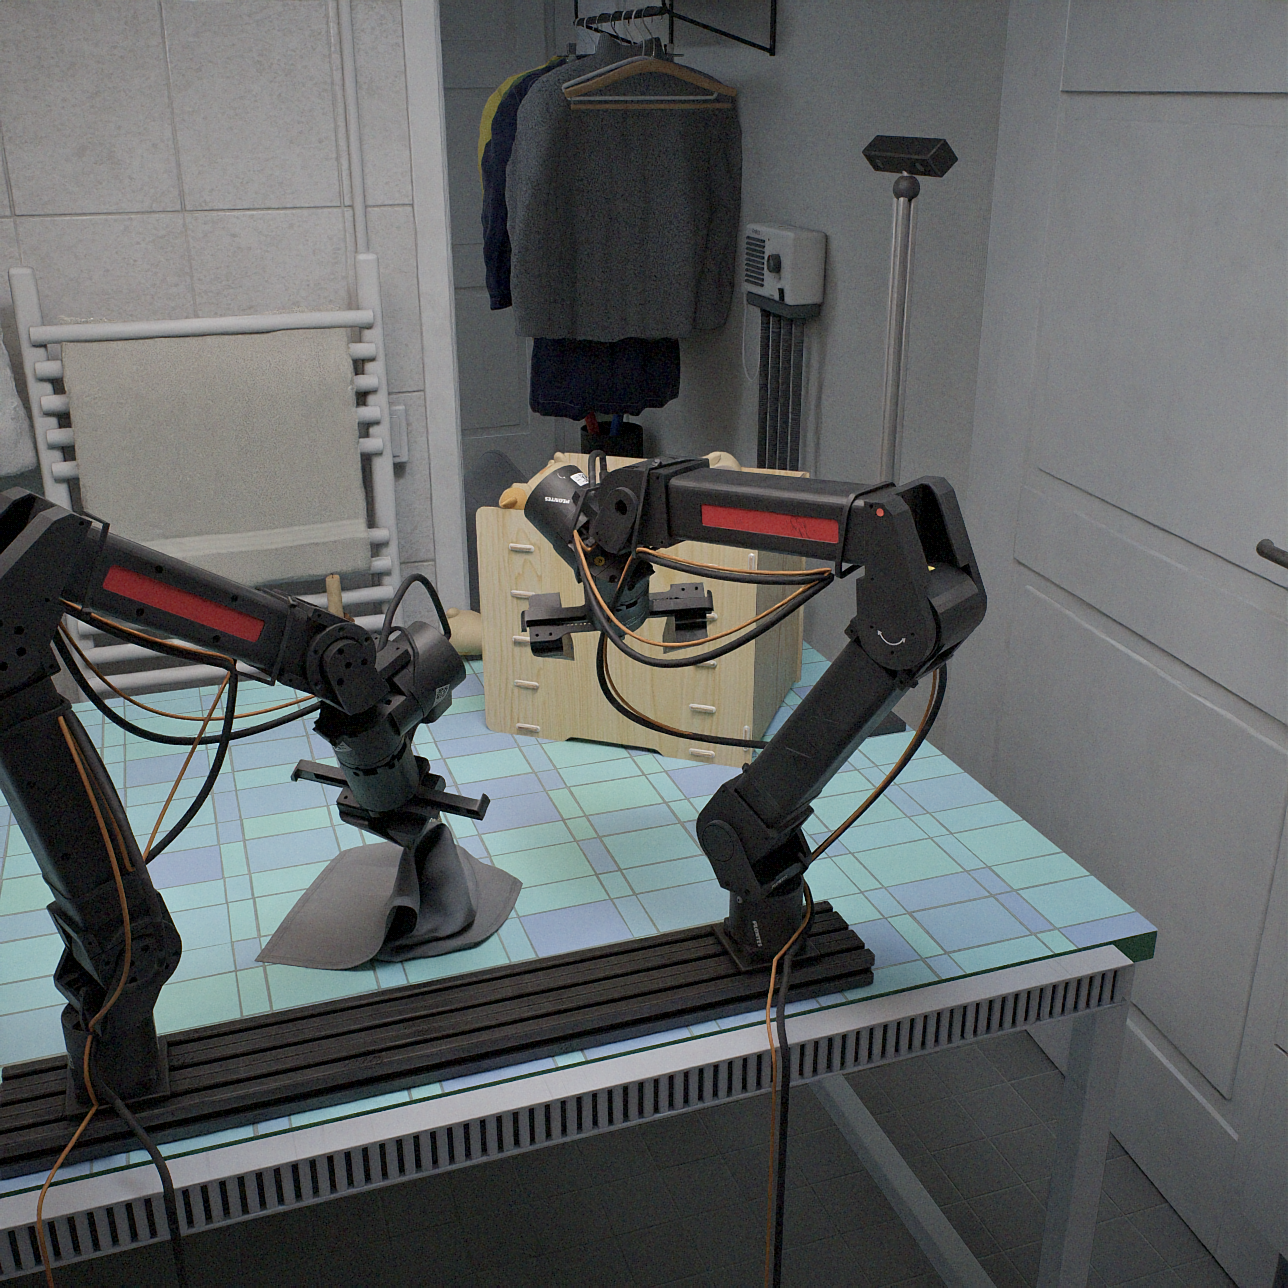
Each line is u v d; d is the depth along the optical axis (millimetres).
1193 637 1803
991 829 1415
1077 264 1983
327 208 1817
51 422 1714
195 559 1793
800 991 1147
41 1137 963
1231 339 1681
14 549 833
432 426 1950
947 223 2648
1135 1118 2048
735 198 3559
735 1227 1956
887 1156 1783
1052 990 1190
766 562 1514
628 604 1180
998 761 2370
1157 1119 1992
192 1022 1127
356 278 1780
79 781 906
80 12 1649
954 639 962
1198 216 1718
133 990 905
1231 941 1794
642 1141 2117
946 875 1333
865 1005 1151
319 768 1167
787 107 3235
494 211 3594
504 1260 1902
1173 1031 1939
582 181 3415
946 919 1263
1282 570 1634
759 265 3267
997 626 2306
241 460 1768
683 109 3423
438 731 1633
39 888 1316
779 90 3265
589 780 1517
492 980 1136
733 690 1512
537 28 4997
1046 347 2095
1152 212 1805
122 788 1503
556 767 1546
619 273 3513
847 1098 1885
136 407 1705
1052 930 1246
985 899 1294
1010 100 2176
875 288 2944
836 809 1455
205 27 1697
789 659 1701
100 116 1694
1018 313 2145
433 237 1860
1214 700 1789
